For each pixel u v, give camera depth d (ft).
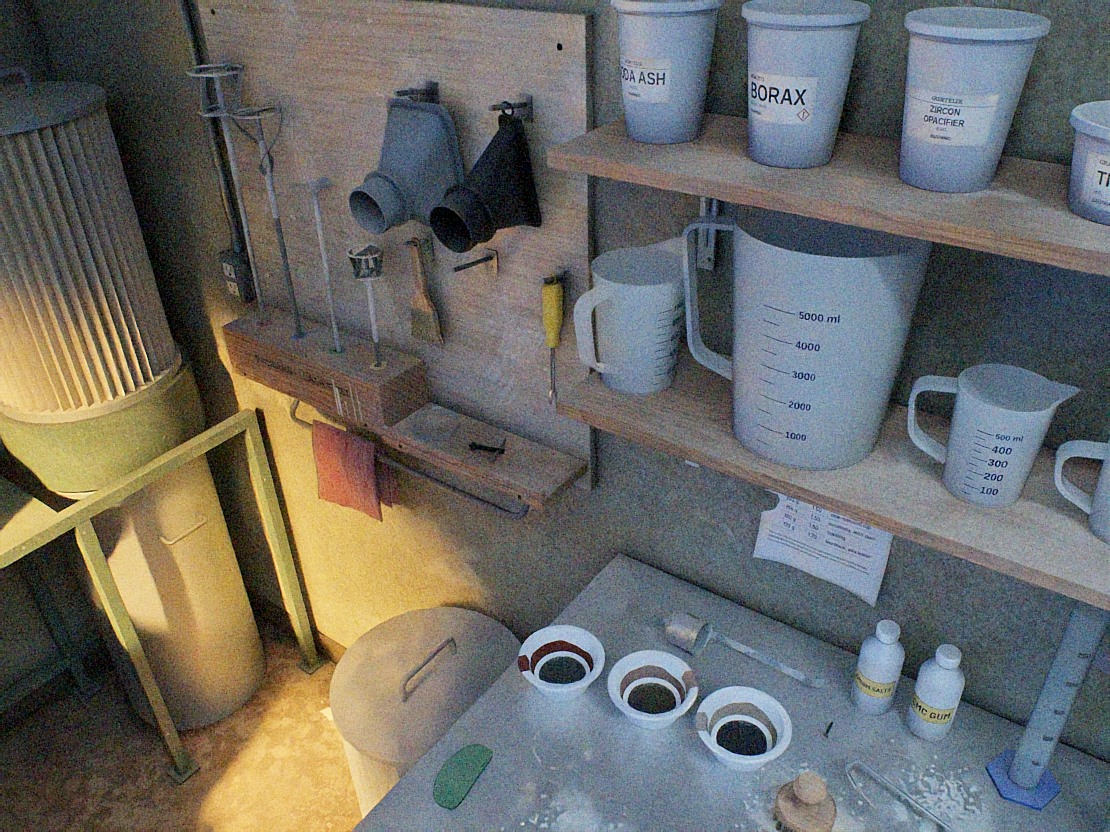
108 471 6.040
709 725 3.986
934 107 2.576
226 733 7.534
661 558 4.948
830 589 4.344
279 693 7.883
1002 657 3.946
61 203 5.242
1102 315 3.062
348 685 5.532
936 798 3.743
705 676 4.335
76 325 5.590
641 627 4.617
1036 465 3.282
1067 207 2.572
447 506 5.932
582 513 5.162
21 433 5.841
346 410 5.322
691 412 3.649
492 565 5.945
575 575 5.471
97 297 5.627
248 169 5.401
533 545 5.579
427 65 4.217
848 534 4.120
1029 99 2.889
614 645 4.519
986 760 3.891
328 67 4.604
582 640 4.378
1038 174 2.825
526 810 3.757
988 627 3.917
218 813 6.901
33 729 7.606
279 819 6.847
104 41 5.767
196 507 6.762
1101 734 3.829
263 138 4.940
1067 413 3.287
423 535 6.272
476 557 6.012
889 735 4.017
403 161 4.167
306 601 7.916
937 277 3.338
